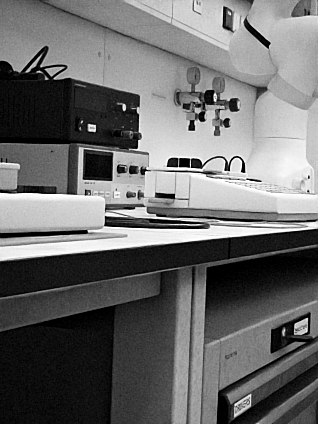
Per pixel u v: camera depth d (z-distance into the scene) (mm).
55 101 1326
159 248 591
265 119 1752
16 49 1782
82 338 818
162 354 711
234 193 1098
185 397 728
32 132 1347
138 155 1475
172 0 2042
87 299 597
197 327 745
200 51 2428
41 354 838
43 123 1337
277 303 1078
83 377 818
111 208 1507
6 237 559
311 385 1104
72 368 823
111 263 527
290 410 1004
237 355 846
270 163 1708
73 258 485
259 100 1767
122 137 1453
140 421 720
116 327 729
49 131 1332
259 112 1765
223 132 2912
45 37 1879
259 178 1683
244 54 1793
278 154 1728
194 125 2517
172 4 2043
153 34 2192
